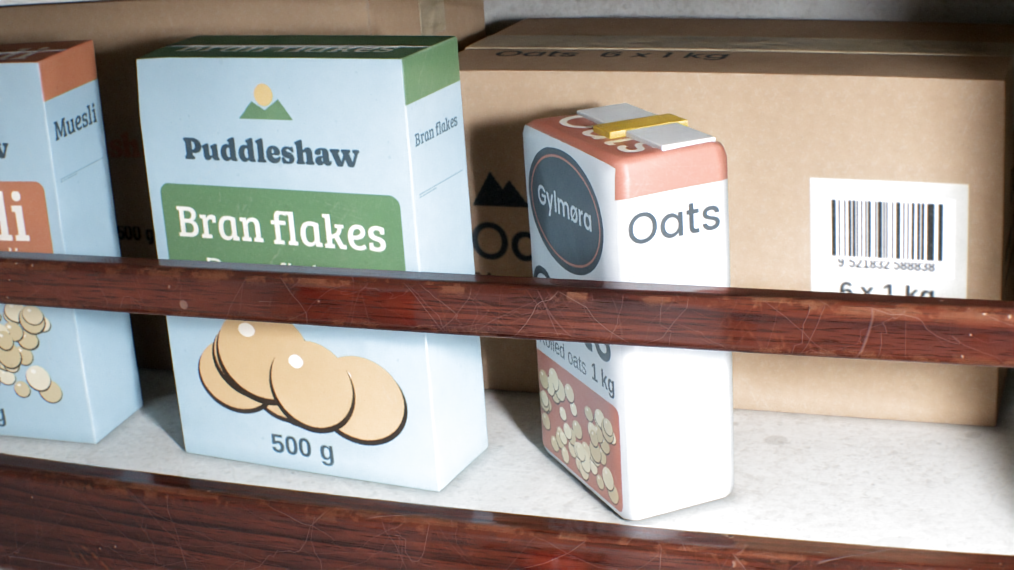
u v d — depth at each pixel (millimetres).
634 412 901
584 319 820
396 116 914
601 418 925
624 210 866
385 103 915
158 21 1121
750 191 1021
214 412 1041
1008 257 1032
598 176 873
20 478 941
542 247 962
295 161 953
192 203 996
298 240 970
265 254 984
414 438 979
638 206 868
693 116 1019
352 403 991
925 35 1091
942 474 952
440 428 978
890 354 770
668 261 883
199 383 1039
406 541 855
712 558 796
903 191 984
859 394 1036
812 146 997
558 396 981
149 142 996
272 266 890
